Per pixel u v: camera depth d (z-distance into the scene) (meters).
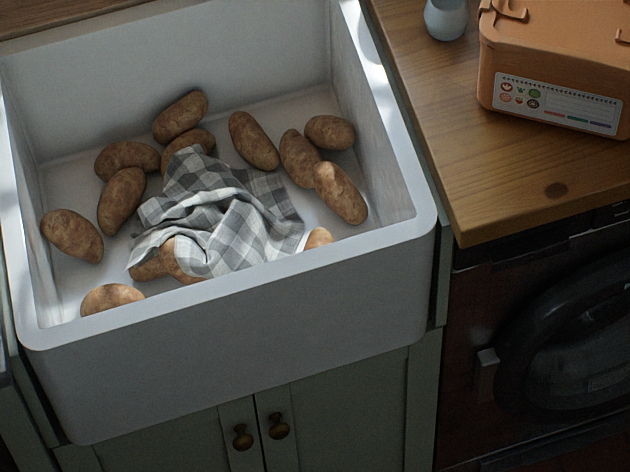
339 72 1.887
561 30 1.525
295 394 1.818
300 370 1.714
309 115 1.956
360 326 1.671
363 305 1.631
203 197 1.768
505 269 1.683
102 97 1.858
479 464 2.229
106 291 1.725
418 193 1.580
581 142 1.599
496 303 1.810
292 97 1.977
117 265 1.819
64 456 1.732
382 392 1.897
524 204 1.551
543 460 2.336
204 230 1.782
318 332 1.649
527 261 1.685
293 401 1.832
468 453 2.188
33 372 1.607
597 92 1.525
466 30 1.713
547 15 1.540
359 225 1.838
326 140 1.844
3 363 1.462
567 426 2.232
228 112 1.964
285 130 1.942
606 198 1.575
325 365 1.725
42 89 1.809
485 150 1.599
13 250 1.561
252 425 1.832
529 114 1.598
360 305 1.628
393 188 1.675
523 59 1.509
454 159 1.594
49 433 1.673
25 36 1.759
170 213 1.769
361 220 1.820
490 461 2.223
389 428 1.999
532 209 1.547
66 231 1.765
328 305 1.604
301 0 1.834
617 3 1.545
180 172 1.857
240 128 1.874
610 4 1.545
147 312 1.503
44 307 1.608
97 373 1.558
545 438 2.242
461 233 1.536
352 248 1.539
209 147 1.892
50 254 1.826
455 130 1.619
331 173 1.801
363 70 1.700
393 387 1.896
